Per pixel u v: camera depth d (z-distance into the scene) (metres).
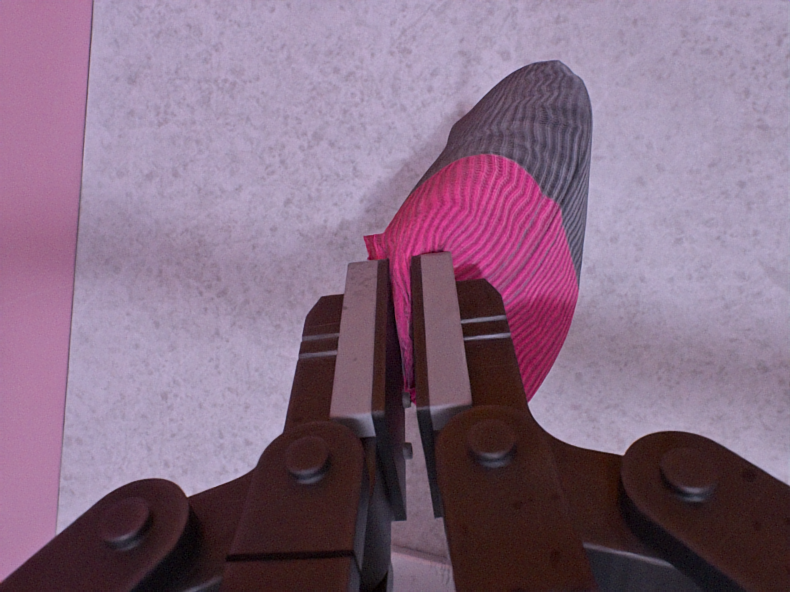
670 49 0.336
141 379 0.414
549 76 0.159
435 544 0.400
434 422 0.073
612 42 0.340
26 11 0.331
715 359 0.357
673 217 0.349
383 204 0.372
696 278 0.352
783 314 0.348
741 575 0.051
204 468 0.417
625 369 0.366
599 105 0.346
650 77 0.340
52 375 0.407
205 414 0.411
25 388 0.384
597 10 0.339
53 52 0.355
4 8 0.317
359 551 0.060
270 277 0.389
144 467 0.423
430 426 0.073
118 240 0.401
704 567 0.053
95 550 0.060
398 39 0.356
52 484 0.428
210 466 0.416
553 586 0.052
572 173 0.132
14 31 0.326
